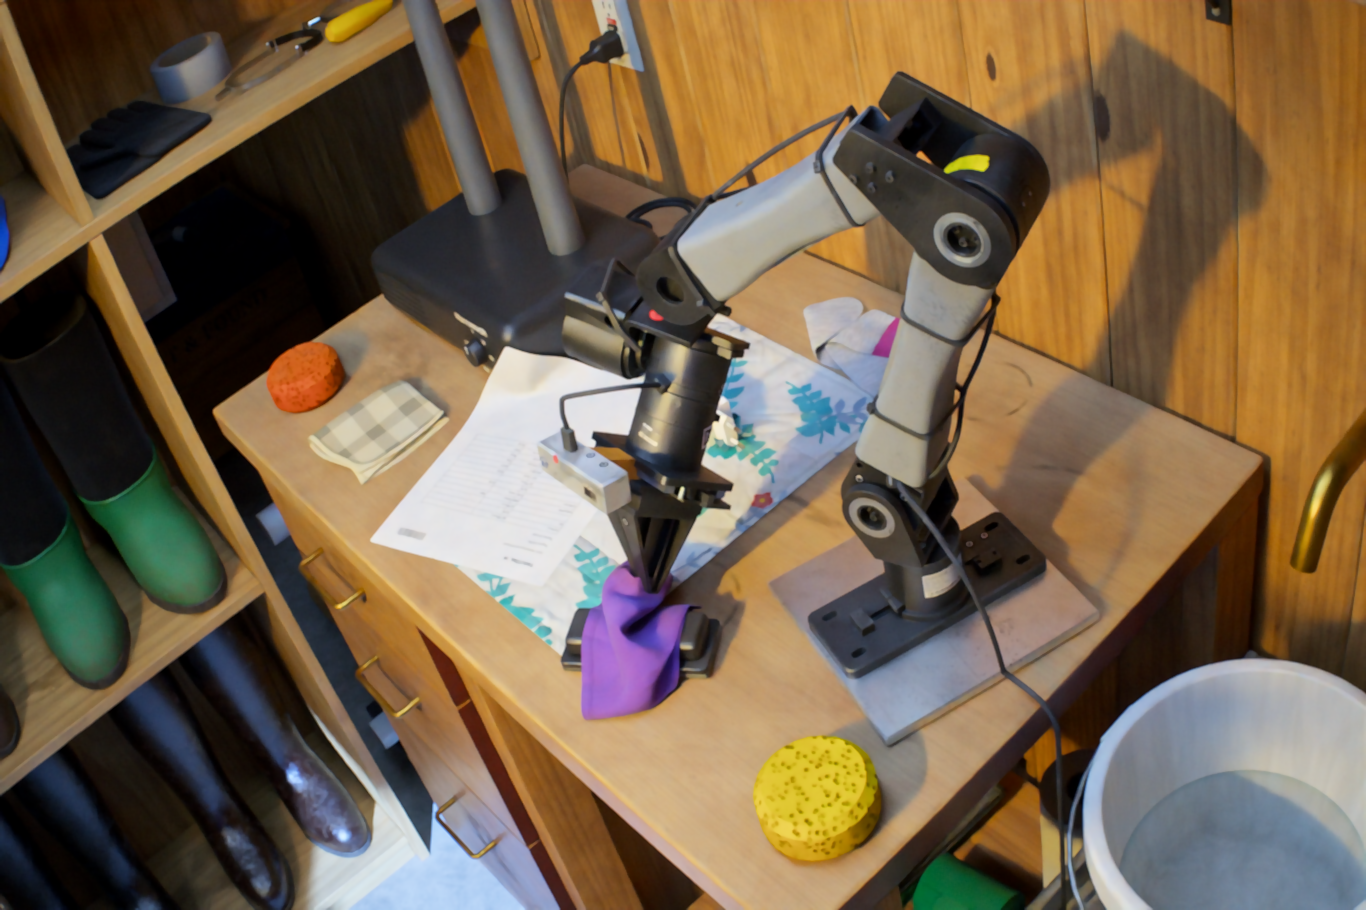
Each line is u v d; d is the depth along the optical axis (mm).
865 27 1283
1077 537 1143
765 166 1543
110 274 1504
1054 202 1218
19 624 1850
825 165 860
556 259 1495
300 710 2322
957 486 1205
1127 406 1248
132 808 2149
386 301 1689
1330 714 1030
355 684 2520
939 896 1625
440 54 1491
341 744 2126
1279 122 969
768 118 1488
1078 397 1272
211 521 1889
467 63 1976
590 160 1850
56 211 1527
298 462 1478
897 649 1075
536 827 1572
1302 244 1015
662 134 1673
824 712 1069
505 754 1468
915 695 1047
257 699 2046
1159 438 1207
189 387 2974
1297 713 1055
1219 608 1211
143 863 2049
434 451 1435
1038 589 1096
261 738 2085
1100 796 1004
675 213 1684
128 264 1854
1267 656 1311
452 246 1572
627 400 1420
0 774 1622
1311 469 1135
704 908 1769
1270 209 1023
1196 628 1242
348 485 1425
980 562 1112
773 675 1109
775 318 1473
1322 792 1070
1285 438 1142
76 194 1443
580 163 1877
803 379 1382
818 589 1153
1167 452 1191
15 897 1853
